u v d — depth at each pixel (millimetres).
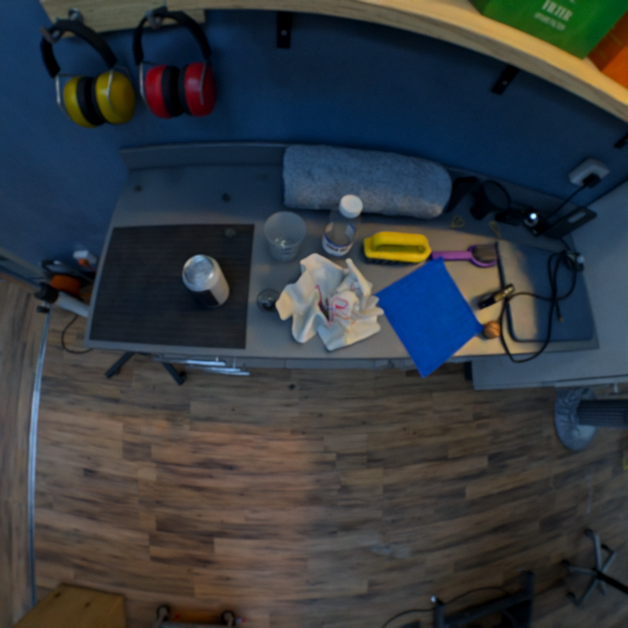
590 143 484
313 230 631
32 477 1061
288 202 568
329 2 200
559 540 1262
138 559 1042
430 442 1380
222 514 1176
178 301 554
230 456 1263
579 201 702
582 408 1414
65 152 541
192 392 1323
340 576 1138
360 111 522
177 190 626
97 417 1217
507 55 228
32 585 891
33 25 264
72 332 1311
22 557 927
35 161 543
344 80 449
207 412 1307
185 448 1245
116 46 334
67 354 1275
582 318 654
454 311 618
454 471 1347
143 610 960
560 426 1446
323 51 389
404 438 1374
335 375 1426
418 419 1408
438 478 1330
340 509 1245
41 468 1087
